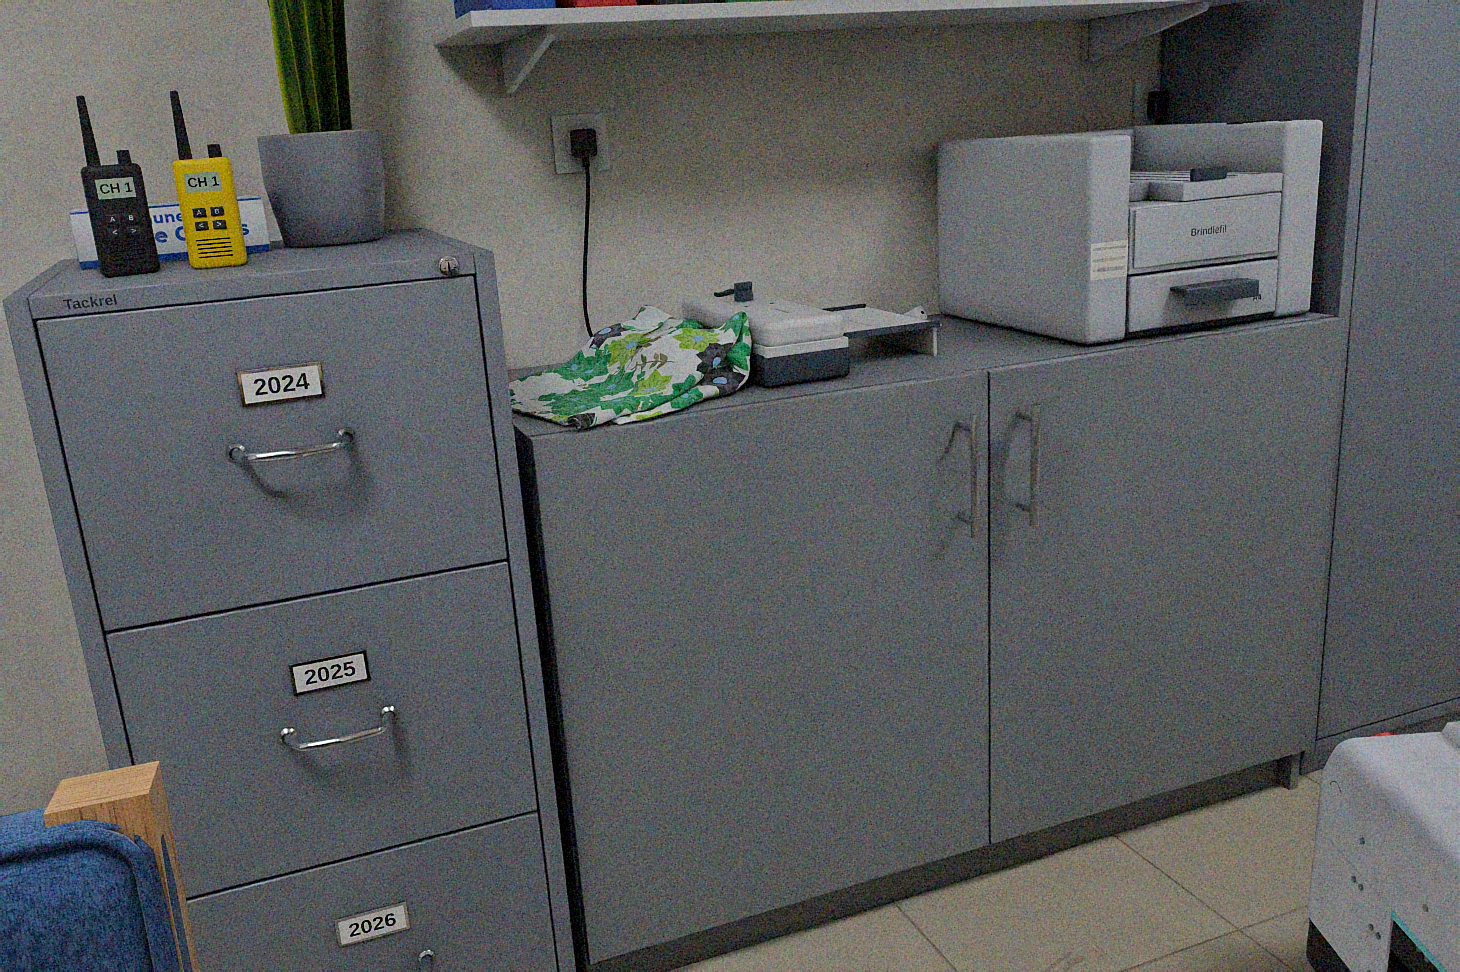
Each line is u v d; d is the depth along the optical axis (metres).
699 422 1.513
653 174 1.896
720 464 1.537
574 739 1.557
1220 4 1.938
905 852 1.798
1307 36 1.873
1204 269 1.786
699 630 1.584
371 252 1.419
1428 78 1.852
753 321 1.632
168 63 1.624
